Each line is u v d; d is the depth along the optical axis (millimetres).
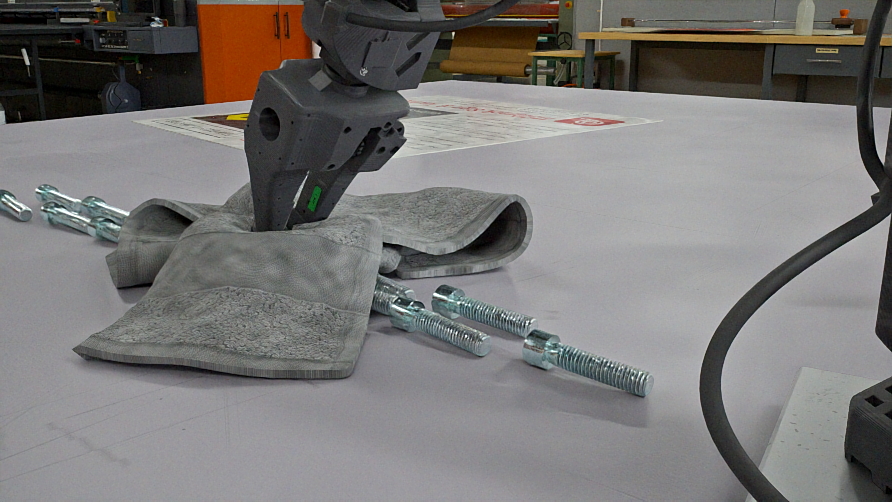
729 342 186
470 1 8185
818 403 268
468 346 344
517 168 755
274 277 366
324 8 336
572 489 250
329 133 371
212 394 312
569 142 902
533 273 454
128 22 5880
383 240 419
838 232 210
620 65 5905
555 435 281
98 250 499
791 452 238
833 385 281
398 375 328
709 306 403
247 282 363
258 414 296
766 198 633
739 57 5375
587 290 426
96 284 437
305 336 348
